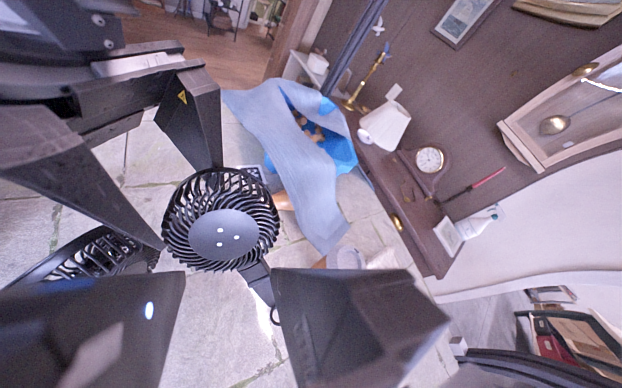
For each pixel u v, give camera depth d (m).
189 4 2.511
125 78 0.074
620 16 0.489
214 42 2.583
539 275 0.678
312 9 1.272
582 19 0.512
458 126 0.911
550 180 0.624
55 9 0.053
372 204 0.608
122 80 0.073
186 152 0.147
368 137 1.009
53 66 0.058
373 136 1.033
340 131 0.544
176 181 0.356
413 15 0.938
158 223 0.301
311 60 1.353
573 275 0.597
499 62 0.684
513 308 2.526
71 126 0.074
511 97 0.682
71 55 0.059
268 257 0.363
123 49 0.073
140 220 0.098
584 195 0.558
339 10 1.363
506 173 0.763
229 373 0.235
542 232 0.666
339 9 1.361
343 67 0.650
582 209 0.565
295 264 0.380
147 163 0.344
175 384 0.200
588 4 0.507
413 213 0.826
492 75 0.722
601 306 2.636
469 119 0.858
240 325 0.279
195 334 0.245
